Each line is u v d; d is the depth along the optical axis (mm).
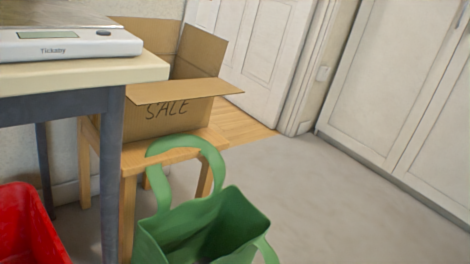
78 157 944
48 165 858
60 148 932
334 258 1117
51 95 295
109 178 402
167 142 758
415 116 1550
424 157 1555
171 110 768
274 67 1886
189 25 888
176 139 777
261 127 1992
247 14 1970
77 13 373
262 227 794
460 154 1411
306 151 1845
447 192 1486
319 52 1687
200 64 868
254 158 1634
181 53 925
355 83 1785
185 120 820
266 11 1849
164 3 925
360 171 1783
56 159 940
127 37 326
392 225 1377
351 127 1857
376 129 1739
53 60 278
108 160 388
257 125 2004
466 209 1416
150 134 760
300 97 1832
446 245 1320
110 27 343
